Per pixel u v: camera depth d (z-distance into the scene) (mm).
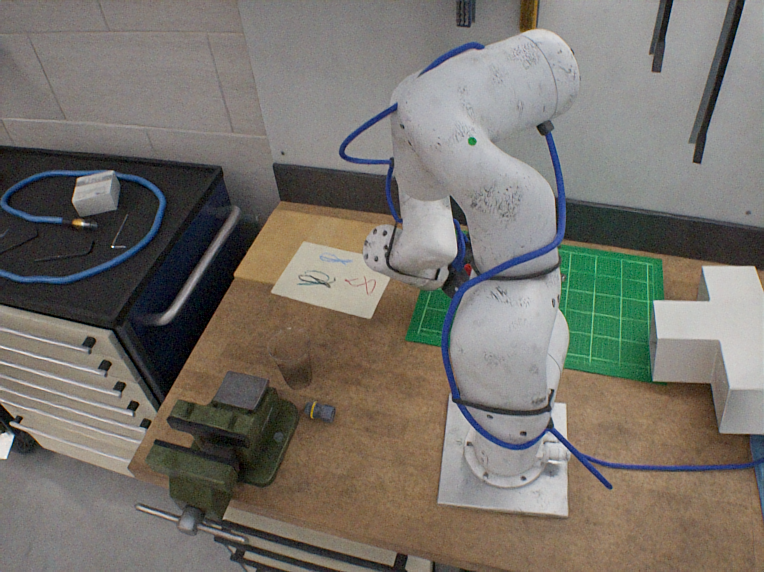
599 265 1160
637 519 828
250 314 1145
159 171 1371
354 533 852
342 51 1054
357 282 1175
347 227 1284
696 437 904
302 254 1238
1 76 1449
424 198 740
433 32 981
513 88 514
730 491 840
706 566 772
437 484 892
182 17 1191
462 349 572
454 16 951
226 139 1408
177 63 1282
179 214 1258
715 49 862
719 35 844
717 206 1062
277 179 1318
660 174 1052
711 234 1101
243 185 1506
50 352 1221
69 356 1205
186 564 1704
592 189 1119
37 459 1966
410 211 874
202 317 1368
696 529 808
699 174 1027
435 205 868
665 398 956
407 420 969
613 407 954
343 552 1007
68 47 1325
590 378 995
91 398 1342
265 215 1568
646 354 1013
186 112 1379
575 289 1124
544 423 625
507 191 510
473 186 509
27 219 1278
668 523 819
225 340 1107
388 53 1033
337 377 1035
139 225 1245
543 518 843
